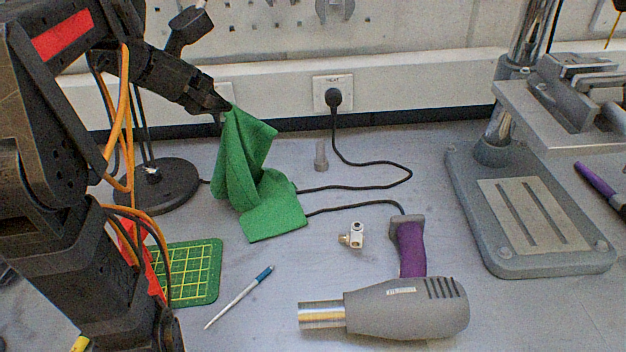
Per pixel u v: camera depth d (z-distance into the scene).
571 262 0.594
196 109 0.553
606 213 0.704
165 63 0.513
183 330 0.572
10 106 0.224
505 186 0.723
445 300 0.504
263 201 0.745
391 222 0.651
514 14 0.815
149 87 0.518
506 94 0.560
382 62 0.817
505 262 0.599
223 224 0.729
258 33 0.795
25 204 0.241
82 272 0.305
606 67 0.500
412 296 0.508
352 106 0.866
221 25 0.782
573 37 0.853
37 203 0.243
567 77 0.507
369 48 0.848
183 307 0.599
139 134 0.748
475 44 0.853
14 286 0.645
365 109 0.872
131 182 0.412
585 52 0.810
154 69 0.503
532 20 0.602
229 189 0.704
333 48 0.844
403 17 0.809
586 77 0.479
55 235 0.264
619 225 0.682
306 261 0.656
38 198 0.242
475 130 0.918
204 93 0.550
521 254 0.608
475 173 0.758
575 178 0.777
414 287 0.518
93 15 0.373
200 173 0.846
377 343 0.544
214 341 0.557
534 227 0.646
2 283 0.640
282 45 0.813
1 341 0.558
